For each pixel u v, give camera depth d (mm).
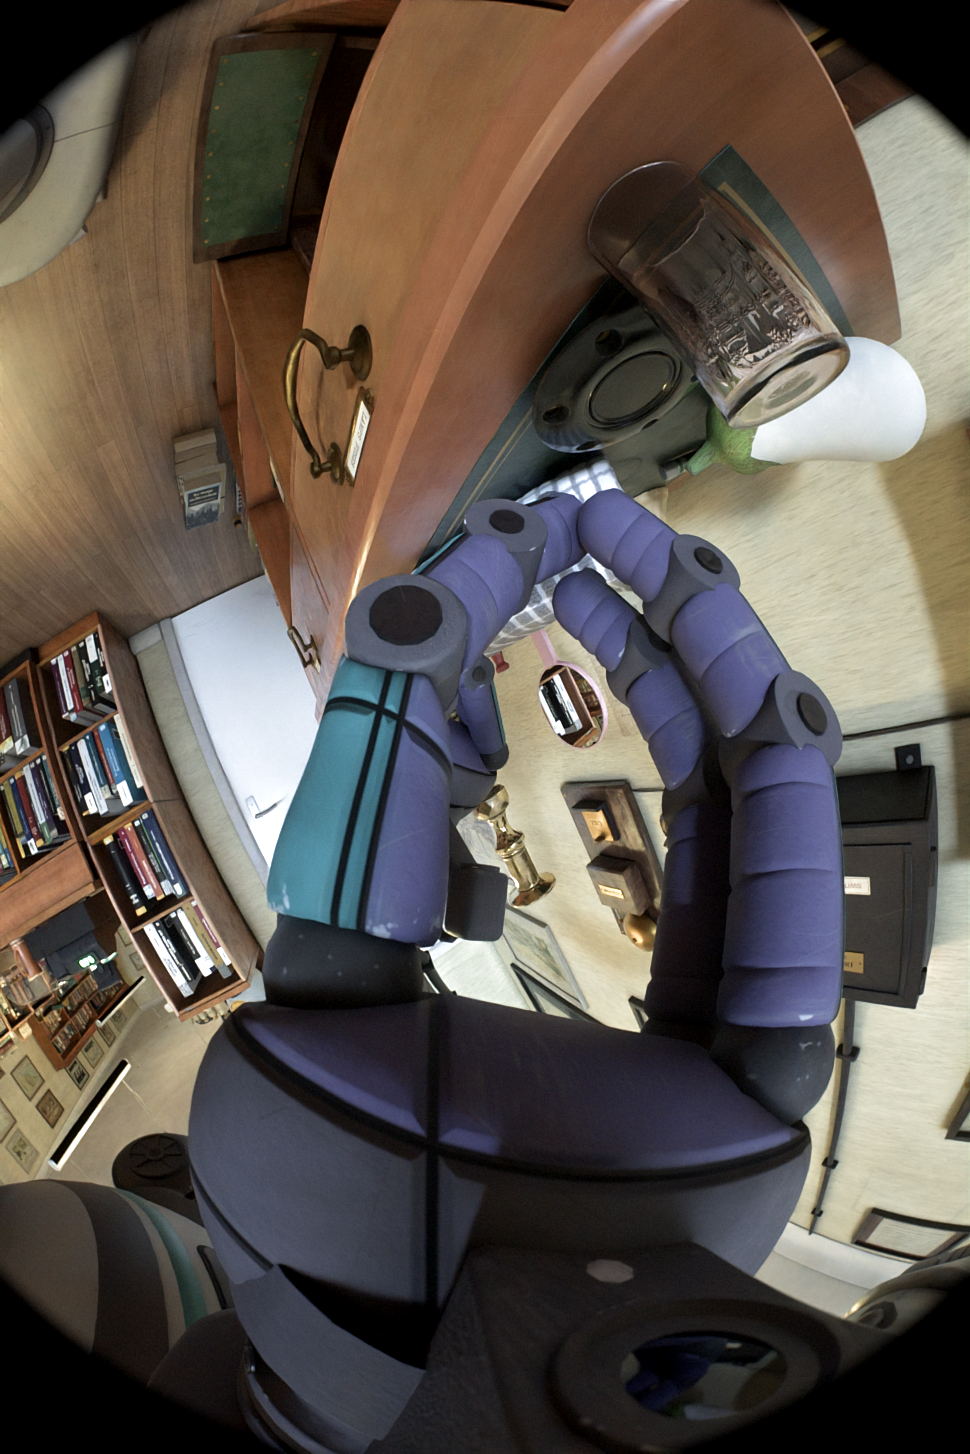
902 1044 289
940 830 250
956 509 164
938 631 218
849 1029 370
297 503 353
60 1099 2244
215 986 1242
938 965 247
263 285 390
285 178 268
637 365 117
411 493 172
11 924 772
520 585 54
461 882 109
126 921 1091
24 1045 2231
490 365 111
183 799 1611
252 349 376
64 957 863
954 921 230
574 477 204
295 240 380
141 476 866
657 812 661
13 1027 1164
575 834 919
